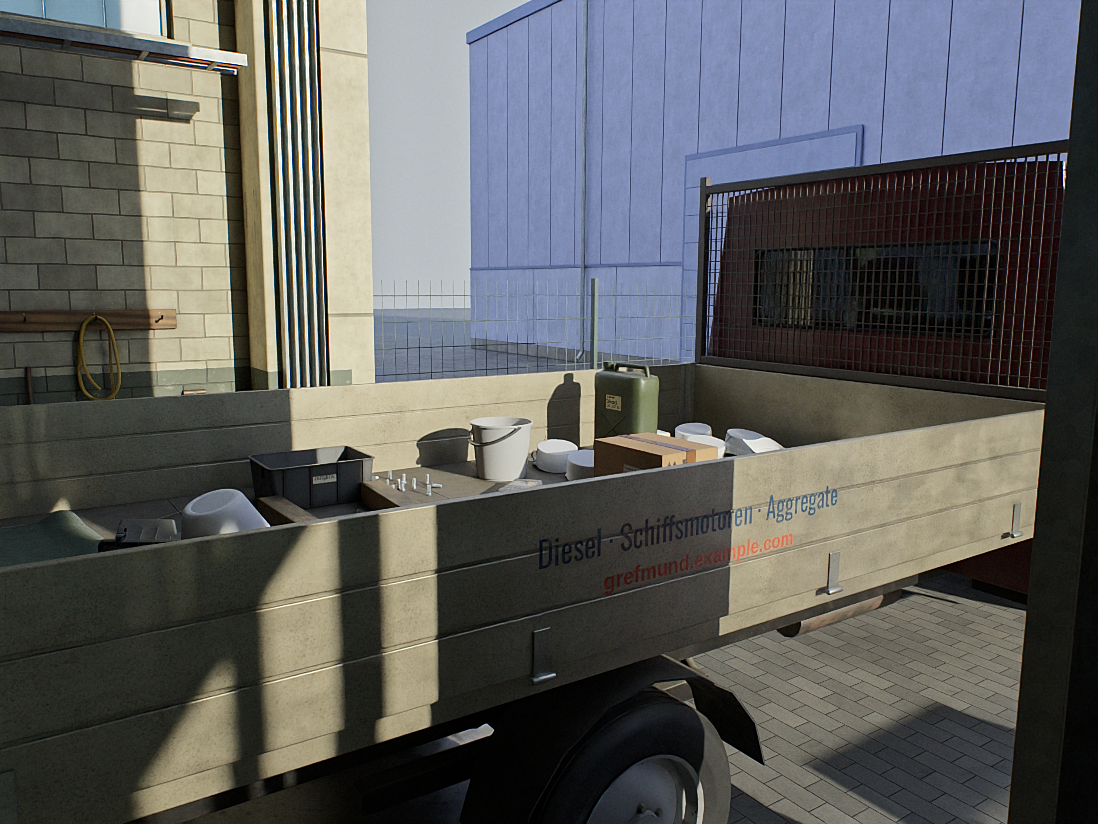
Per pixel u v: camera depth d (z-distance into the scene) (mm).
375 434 3772
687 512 2086
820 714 3563
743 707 2349
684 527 2086
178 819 2024
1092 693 1314
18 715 1319
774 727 3456
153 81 4263
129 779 1423
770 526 2267
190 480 3354
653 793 2263
